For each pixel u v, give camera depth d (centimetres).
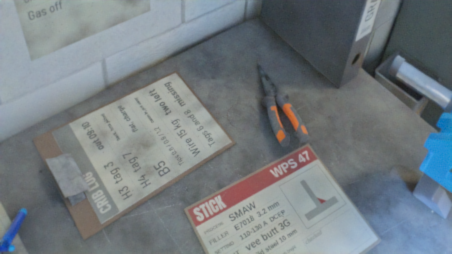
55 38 77.9
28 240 68.2
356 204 81.4
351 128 93.8
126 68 94.4
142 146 82.2
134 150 81.4
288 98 95.2
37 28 74.5
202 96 93.5
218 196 77.9
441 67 183.6
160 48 98.6
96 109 86.6
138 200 75.0
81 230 70.1
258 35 110.0
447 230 80.6
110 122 84.8
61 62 81.9
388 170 87.7
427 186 81.4
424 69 187.1
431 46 183.7
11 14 70.3
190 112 89.4
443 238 79.3
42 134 80.9
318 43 100.8
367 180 85.4
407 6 185.6
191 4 98.4
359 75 105.6
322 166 85.6
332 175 84.6
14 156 77.4
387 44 204.7
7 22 70.6
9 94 77.6
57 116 84.5
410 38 190.0
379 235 77.8
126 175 77.7
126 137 83.1
